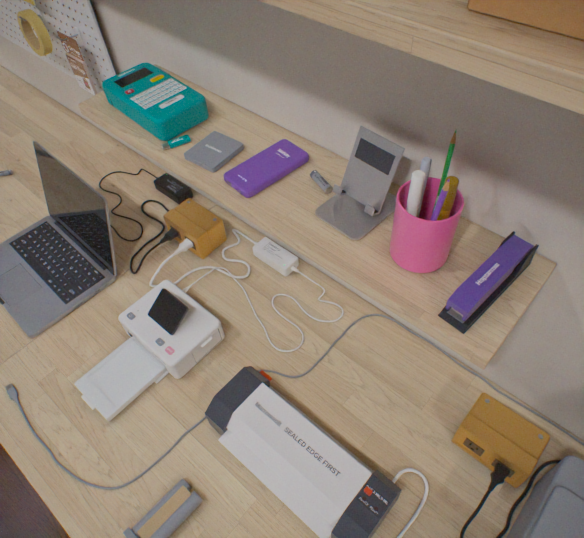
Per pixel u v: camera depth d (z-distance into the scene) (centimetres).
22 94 169.7
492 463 83.2
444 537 79.0
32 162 145.3
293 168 82.2
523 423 82.7
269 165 81.6
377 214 74.8
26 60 162.2
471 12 34.6
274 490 80.8
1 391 98.5
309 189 79.7
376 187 72.3
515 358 87.0
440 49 33.9
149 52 106.8
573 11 30.6
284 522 81.3
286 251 115.1
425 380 96.3
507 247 64.5
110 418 92.7
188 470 87.3
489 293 61.5
